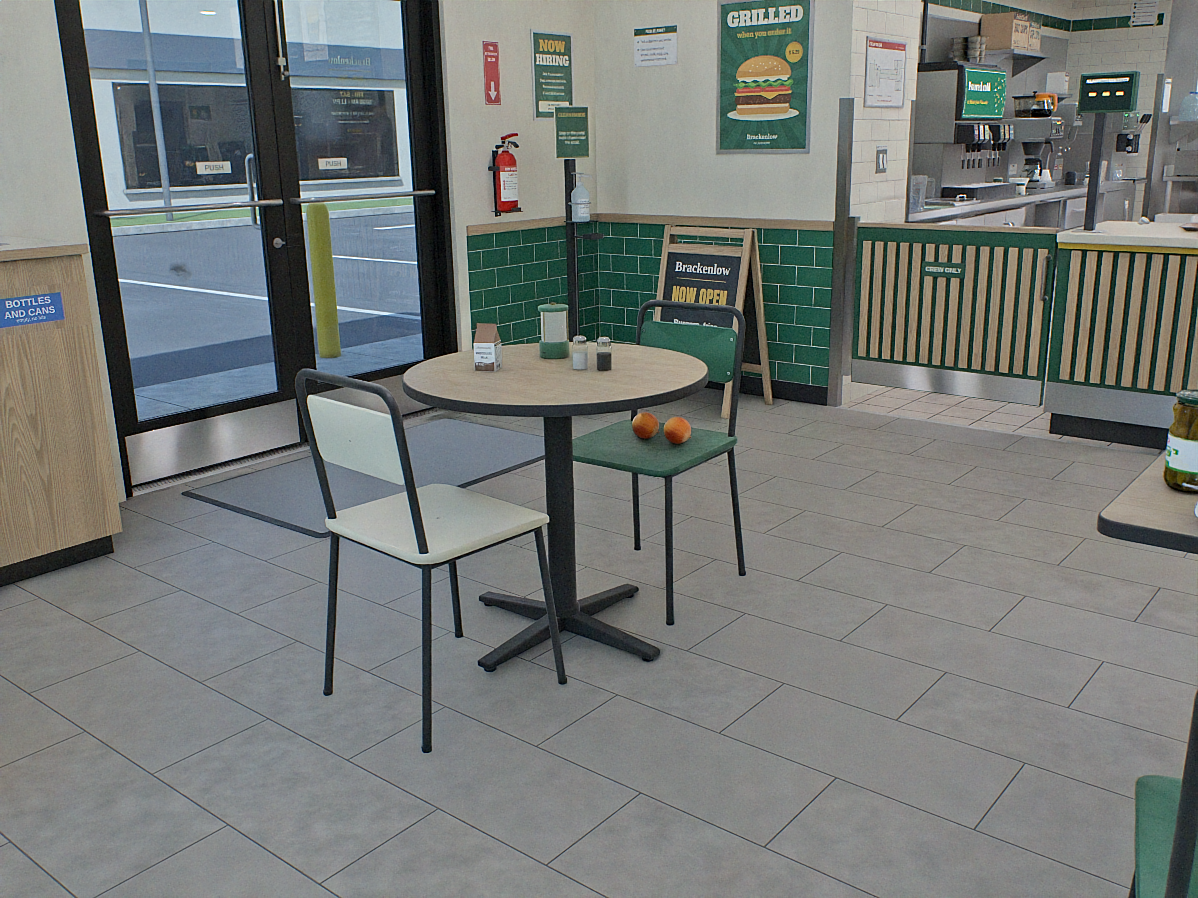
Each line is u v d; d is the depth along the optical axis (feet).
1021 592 10.661
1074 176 28.658
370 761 7.958
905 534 12.266
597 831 7.102
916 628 9.929
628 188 19.772
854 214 17.486
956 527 12.453
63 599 10.936
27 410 10.948
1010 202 23.216
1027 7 29.493
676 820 7.200
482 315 18.394
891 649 9.533
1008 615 10.159
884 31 17.301
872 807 7.299
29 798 7.585
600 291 20.693
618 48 19.230
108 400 13.575
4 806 7.498
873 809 7.277
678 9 18.291
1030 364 15.992
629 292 20.257
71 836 7.156
